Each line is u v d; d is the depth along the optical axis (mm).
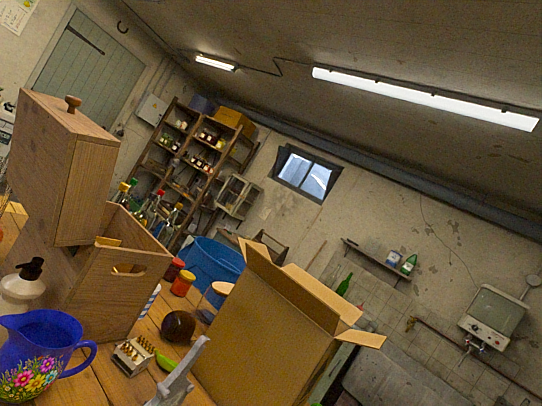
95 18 2929
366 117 2214
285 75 2324
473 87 1329
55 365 448
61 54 2876
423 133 1961
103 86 3278
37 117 501
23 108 550
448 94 1439
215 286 1012
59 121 442
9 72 2662
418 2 1089
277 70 2321
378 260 2434
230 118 3383
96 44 3049
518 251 2144
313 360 597
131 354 618
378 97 1857
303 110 2832
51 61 2844
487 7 966
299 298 613
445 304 2274
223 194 3396
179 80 3916
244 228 3368
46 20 2683
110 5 2984
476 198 2353
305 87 2324
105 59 3171
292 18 1599
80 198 467
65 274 552
